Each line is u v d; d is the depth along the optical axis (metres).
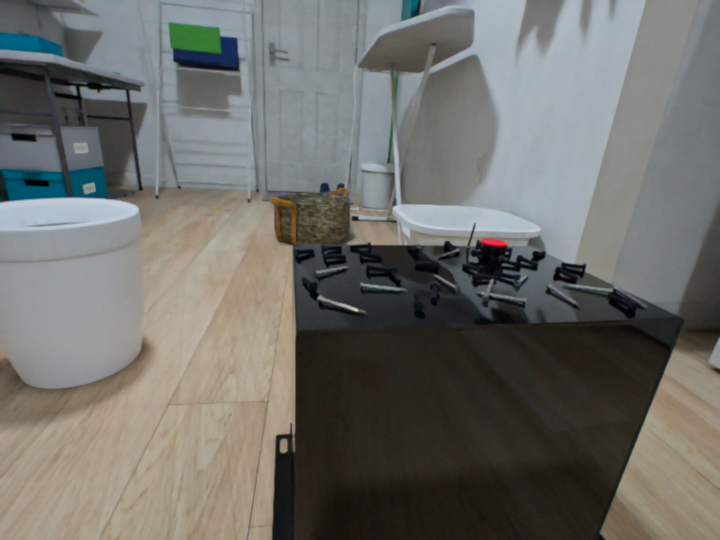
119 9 2.569
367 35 2.815
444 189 1.865
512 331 0.343
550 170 1.053
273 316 1.053
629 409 0.409
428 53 1.672
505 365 0.356
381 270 0.441
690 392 0.839
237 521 0.501
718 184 0.986
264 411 0.698
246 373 0.802
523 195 1.183
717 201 1.003
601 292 0.428
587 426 0.407
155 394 0.723
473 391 0.360
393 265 0.471
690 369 0.929
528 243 1.153
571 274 0.463
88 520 0.490
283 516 0.508
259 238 1.784
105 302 0.699
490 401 0.368
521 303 0.384
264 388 0.759
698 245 1.044
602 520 0.472
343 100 2.951
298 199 1.943
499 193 1.331
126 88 2.391
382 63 1.975
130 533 0.477
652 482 0.603
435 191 1.996
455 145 1.734
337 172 3.137
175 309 1.055
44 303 0.637
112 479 0.547
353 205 2.763
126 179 2.936
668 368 0.927
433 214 1.282
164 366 0.807
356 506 0.386
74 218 0.803
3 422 0.635
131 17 2.593
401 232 1.181
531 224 1.088
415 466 0.381
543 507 0.442
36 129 1.823
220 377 0.784
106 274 0.687
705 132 0.930
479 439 0.384
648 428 0.722
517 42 1.229
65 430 0.626
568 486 0.437
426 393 0.350
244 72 2.795
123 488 0.535
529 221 1.149
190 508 0.513
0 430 0.618
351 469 0.366
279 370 0.820
